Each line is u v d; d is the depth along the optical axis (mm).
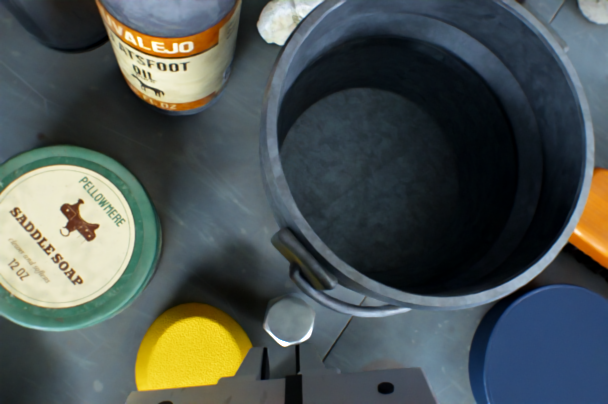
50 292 321
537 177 320
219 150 389
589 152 279
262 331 378
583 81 442
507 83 328
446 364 395
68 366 356
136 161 379
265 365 279
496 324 374
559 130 299
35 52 378
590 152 279
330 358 382
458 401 393
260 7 407
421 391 220
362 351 386
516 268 275
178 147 385
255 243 384
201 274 376
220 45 297
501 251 315
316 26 271
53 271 322
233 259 381
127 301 327
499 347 372
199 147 387
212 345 340
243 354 344
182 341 338
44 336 356
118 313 361
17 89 373
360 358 386
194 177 384
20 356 352
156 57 286
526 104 324
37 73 376
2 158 366
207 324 341
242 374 264
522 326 376
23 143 369
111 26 277
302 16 379
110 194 333
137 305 367
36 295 319
